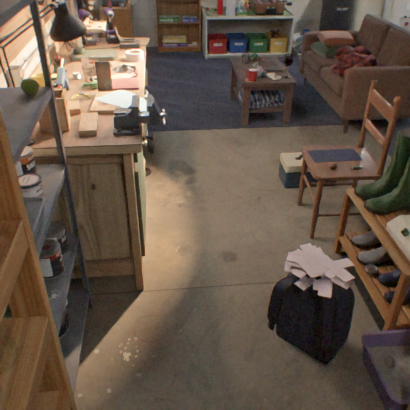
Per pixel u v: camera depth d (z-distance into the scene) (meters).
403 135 2.308
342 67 4.146
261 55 6.173
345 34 4.602
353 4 6.175
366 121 2.769
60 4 1.821
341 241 2.590
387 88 3.882
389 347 2.068
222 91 5.031
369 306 2.336
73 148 1.872
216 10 6.184
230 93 4.830
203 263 2.611
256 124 4.278
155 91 5.008
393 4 6.082
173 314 2.283
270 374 1.996
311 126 4.262
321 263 1.862
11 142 1.287
